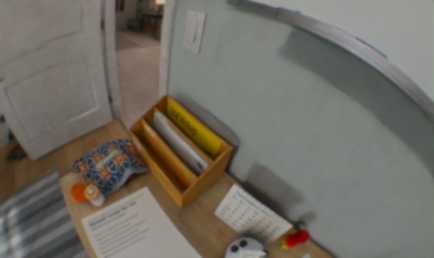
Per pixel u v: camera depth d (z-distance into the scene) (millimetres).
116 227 316
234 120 429
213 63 397
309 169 330
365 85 192
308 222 381
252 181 476
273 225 319
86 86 1166
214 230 374
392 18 107
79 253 659
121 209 354
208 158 385
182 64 478
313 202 350
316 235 375
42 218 688
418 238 133
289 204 408
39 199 774
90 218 306
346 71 208
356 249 282
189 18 374
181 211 395
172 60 503
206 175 375
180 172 416
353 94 213
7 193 612
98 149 432
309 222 379
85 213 311
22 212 609
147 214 365
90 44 978
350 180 264
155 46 3781
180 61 478
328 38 148
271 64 299
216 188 468
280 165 383
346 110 232
